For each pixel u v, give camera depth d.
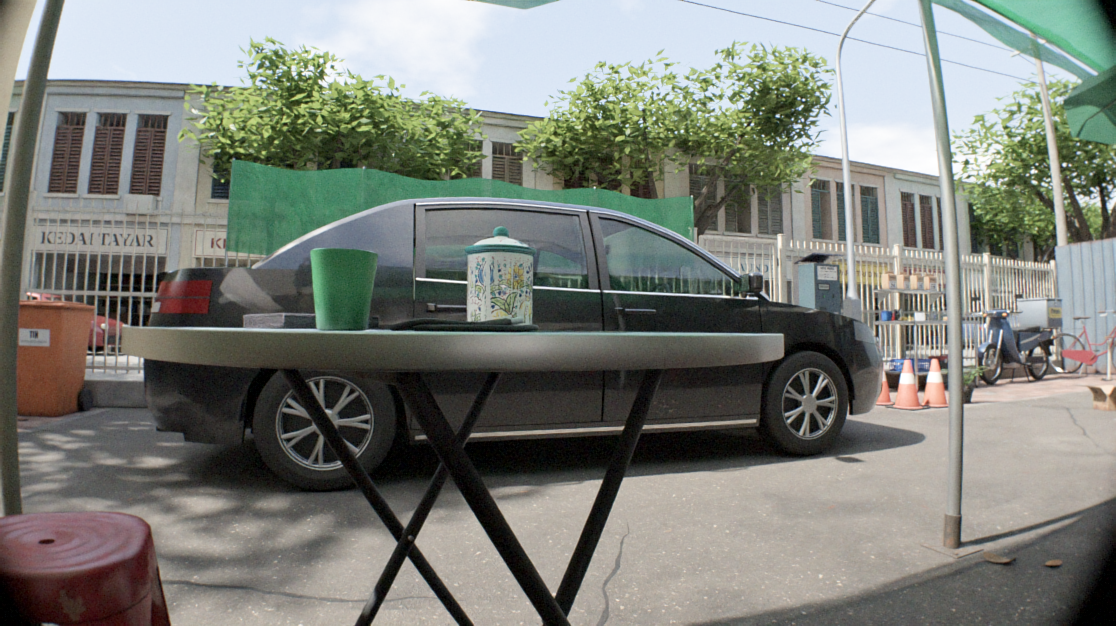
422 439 2.506
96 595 0.545
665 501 2.304
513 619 1.323
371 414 2.428
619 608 1.382
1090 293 7.656
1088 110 2.196
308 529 1.895
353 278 0.589
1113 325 7.247
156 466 2.601
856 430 3.884
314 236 2.505
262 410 2.293
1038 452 2.866
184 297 2.329
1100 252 7.473
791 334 3.098
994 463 2.709
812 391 3.201
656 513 2.146
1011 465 2.636
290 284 2.396
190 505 2.058
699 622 1.299
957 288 1.697
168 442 3.172
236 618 1.242
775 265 6.462
